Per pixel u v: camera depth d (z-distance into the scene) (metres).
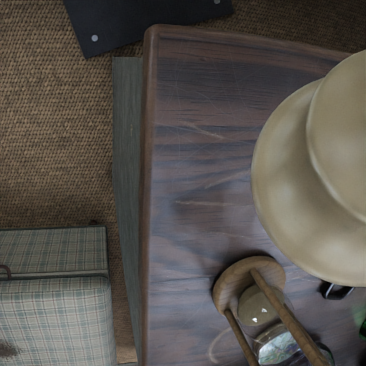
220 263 0.200
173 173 0.165
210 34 0.140
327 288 0.236
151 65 0.141
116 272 1.209
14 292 0.680
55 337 0.747
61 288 0.713
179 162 0.164
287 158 0.091
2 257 0.787
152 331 0.213
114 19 0.827
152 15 0.848
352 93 0.057
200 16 0.880
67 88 0.887
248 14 0.921
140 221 0.184
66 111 0.914
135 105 0.300
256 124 0.165
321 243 0.090
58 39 0.822
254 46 0.147
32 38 0.801
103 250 0.871
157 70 0.141
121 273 1.216
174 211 0.175
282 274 0.206
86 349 0.791
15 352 0.728
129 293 0.489
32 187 0.984
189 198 0.174
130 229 0.402
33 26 0.787
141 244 0.185
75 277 0.758
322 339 0.283
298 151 0.078
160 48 0.137
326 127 0.060
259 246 0.203
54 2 0.775
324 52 0.158
